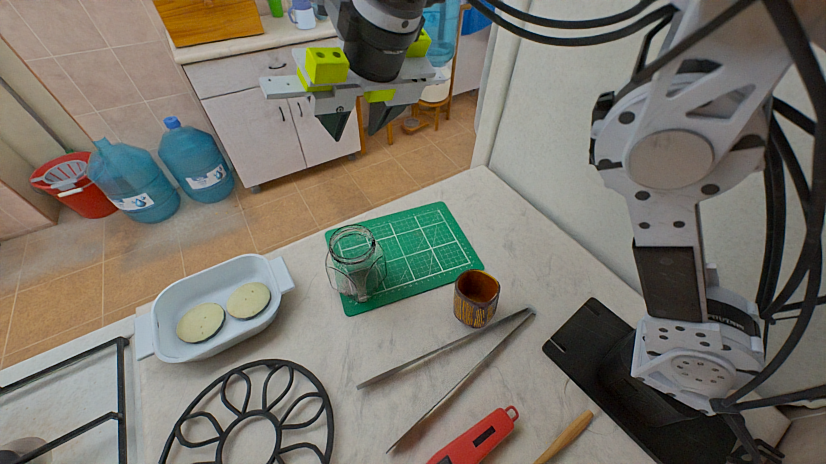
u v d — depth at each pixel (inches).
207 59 51.42
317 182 78.44
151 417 15.00
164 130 66.89
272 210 71.88
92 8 50.58
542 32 19.52
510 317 18.46
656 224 9.10
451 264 20.96
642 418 14.86
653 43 14.99
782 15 5.06
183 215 70.27
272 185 77.35
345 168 82.24
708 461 14.03
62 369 18.11
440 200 25.09
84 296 56.97
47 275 59.60
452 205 24.76
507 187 26.29
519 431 14.97
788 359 15.31
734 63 5.99
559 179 22.78
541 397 15.95
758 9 5.35
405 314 18.71
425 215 23.81
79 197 63.78
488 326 17.81
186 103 65.84
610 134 8.19
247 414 14.70
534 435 14.88
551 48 19.42
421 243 22.06
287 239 66.52
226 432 14.22
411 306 19.05
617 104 8.17
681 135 7.07
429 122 97.72
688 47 6.09
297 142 70.09
